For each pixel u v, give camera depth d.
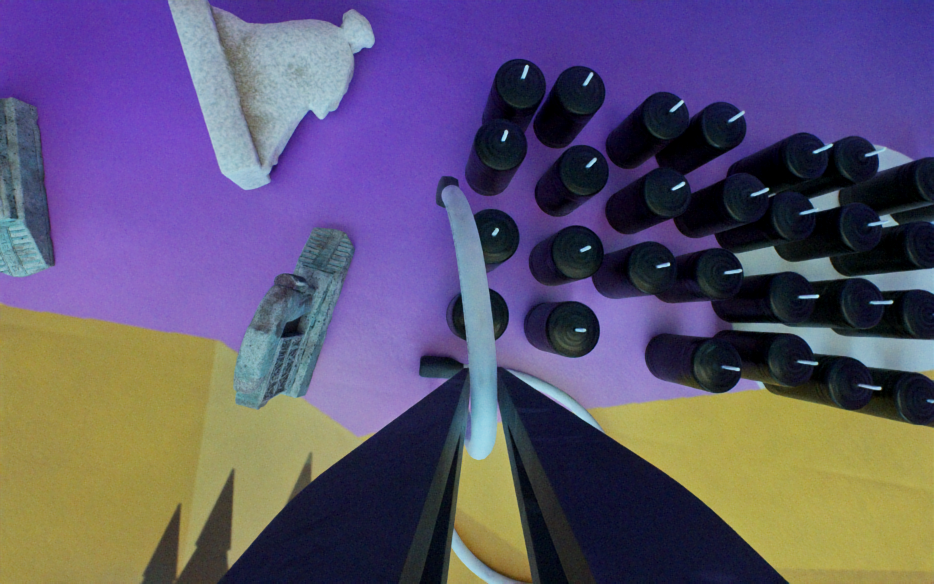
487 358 0.093
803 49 0.321
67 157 0.245
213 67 0.224
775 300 0.237
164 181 0.250
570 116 0.241
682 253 0.287
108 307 0.238
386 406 0.250
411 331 0.258
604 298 0.276
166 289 0.243
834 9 0.329
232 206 0.253
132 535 0.226
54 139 0.245
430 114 0.277
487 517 0.250
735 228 0.272
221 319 0.245
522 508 0.079
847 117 0.318
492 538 0.249
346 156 0.266
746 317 0.260
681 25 0.310
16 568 0.218
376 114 0.272
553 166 0.241
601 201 0.284
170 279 0.244
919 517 0.285
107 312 0.238
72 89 0.250
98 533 0.224
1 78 0.246
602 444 0.064
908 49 0.334
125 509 0.227
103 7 0.258
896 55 0.332
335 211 0.261
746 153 0.303
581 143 0.288
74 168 0.245
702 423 0.274
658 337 0.272
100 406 0.231
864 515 0.280
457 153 0.276
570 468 0.058
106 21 0.258
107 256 0.241
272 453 0.239
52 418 0.228
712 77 0.308
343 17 0.261
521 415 0.076
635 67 0.300
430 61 0.281
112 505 0.226
